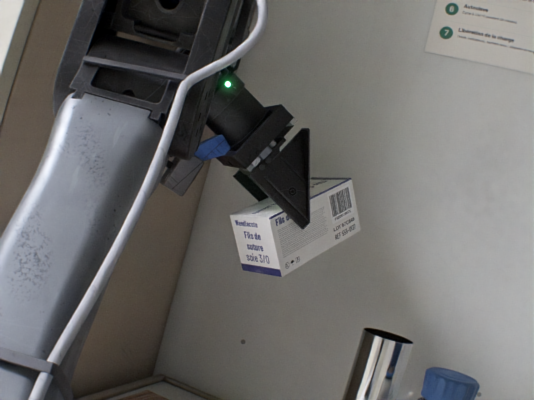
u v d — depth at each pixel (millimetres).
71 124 305
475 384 533
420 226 757
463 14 763
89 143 301
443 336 733
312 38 833
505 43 741
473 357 717
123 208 295
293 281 805
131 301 754
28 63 493
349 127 802
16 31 472
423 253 752
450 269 739
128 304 748
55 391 236
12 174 510
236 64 639
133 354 790
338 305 781
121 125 310
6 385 224
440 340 733
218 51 351
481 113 746
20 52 483
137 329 784
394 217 769
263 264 623
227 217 847
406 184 769
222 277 840
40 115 525
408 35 788
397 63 789
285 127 631
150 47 349
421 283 749
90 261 269
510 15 742
